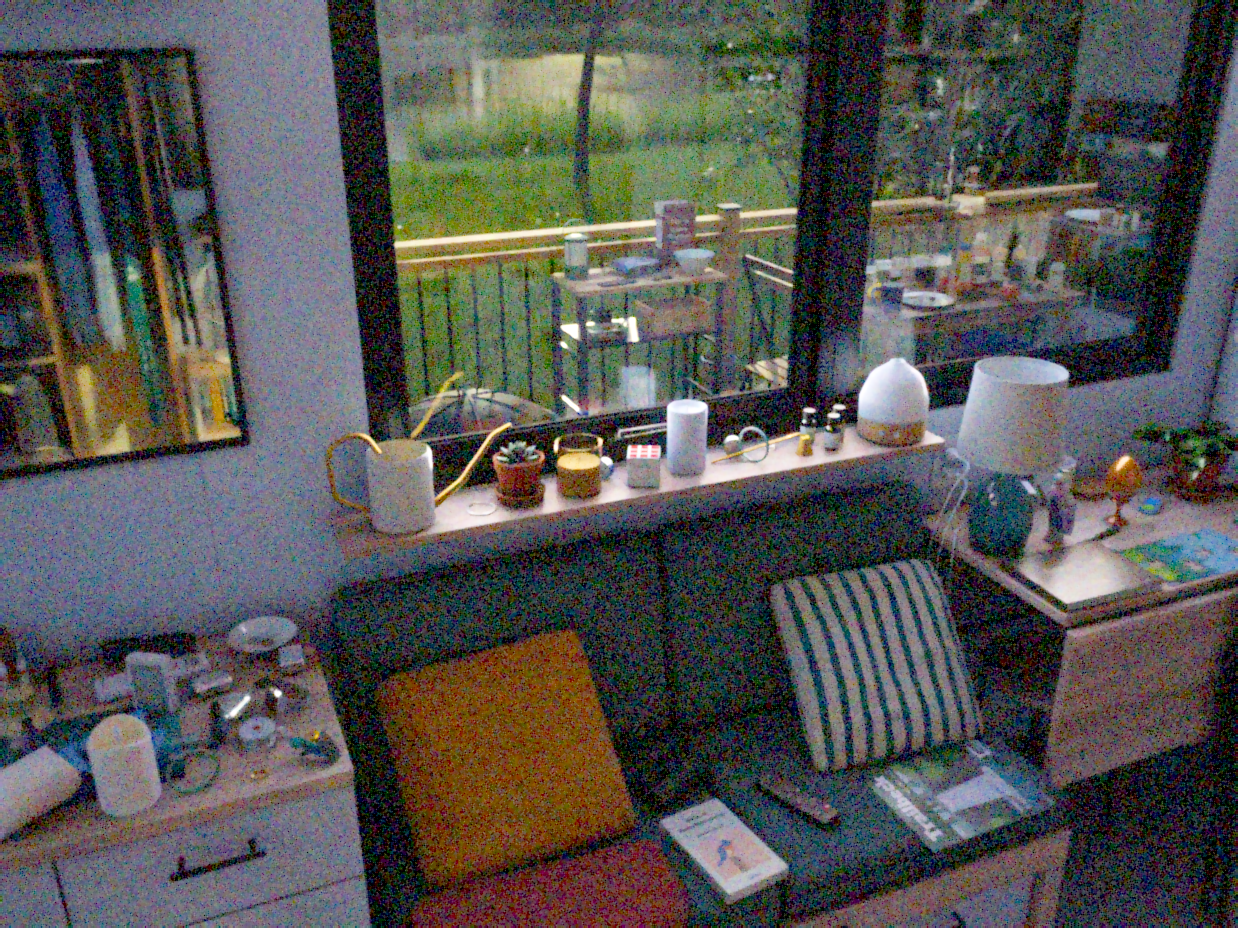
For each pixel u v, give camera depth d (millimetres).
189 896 1505
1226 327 2554
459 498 1915
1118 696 2089
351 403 1804
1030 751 2274
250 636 1829
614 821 1862
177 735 1597
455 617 1920
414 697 1832
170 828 1448
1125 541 2260
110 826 1423
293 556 1860
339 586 1913
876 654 2097
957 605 2536
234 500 1786
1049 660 2403
